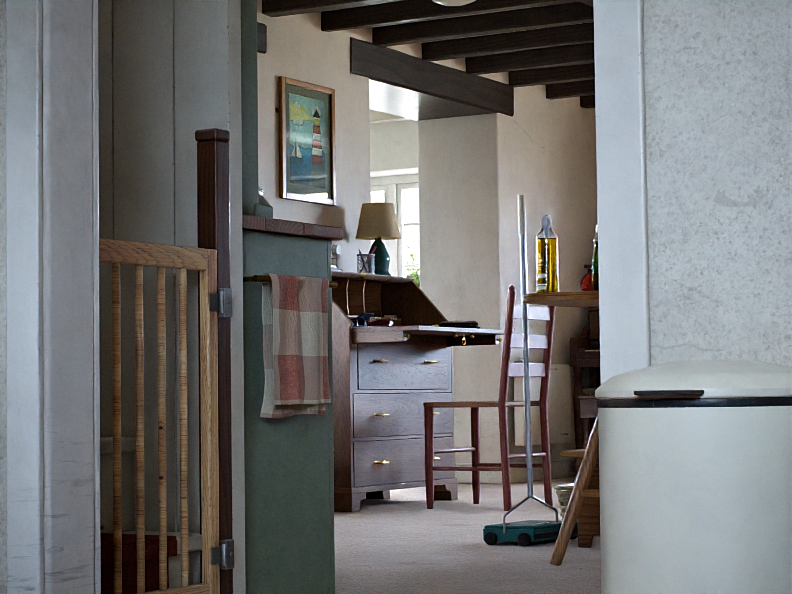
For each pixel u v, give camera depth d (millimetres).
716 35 2332
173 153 4031
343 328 7837
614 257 2375
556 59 9536
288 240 4263
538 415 10163
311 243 4346
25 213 2874
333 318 7864
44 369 2865
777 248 2282
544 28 9058
